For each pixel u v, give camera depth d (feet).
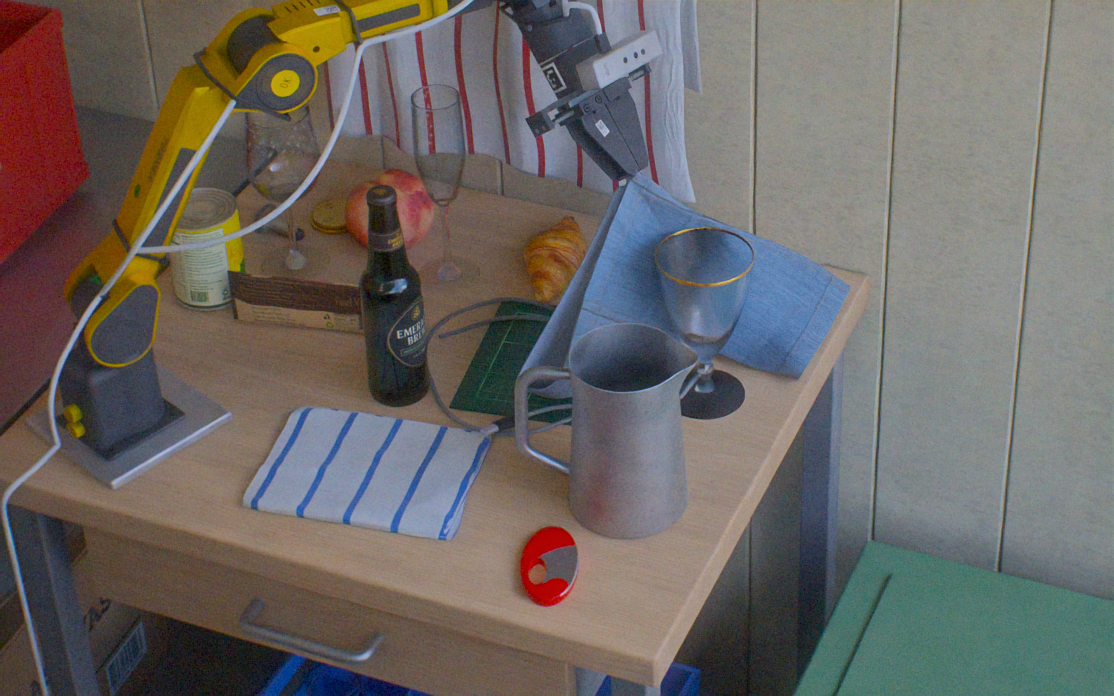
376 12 6.788
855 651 7.633
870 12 7.317
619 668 6.407
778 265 7.252
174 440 7.091
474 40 7.613
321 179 8.375
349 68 7.846
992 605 7.800
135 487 6.961
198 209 7.636
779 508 8.608
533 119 6.898
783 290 7.286
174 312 7.704
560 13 6.954
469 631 6.564
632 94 7.484
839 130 7.602
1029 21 7.118
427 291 7.789
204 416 7.187
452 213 8.181
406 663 6.879
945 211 7.614
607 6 7.285
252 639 7.100
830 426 8.032
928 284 7.799
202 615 7.131
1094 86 7.154
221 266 7.633
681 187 7.606
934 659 7.591
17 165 7.880
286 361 7.474
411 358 7.172
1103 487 7.978
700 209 7.996
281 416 7.238
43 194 8.070
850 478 8.396
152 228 6.482
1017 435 7.999
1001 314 7.751
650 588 6.573
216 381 7.390
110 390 6.965
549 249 7.793
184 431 7.127
